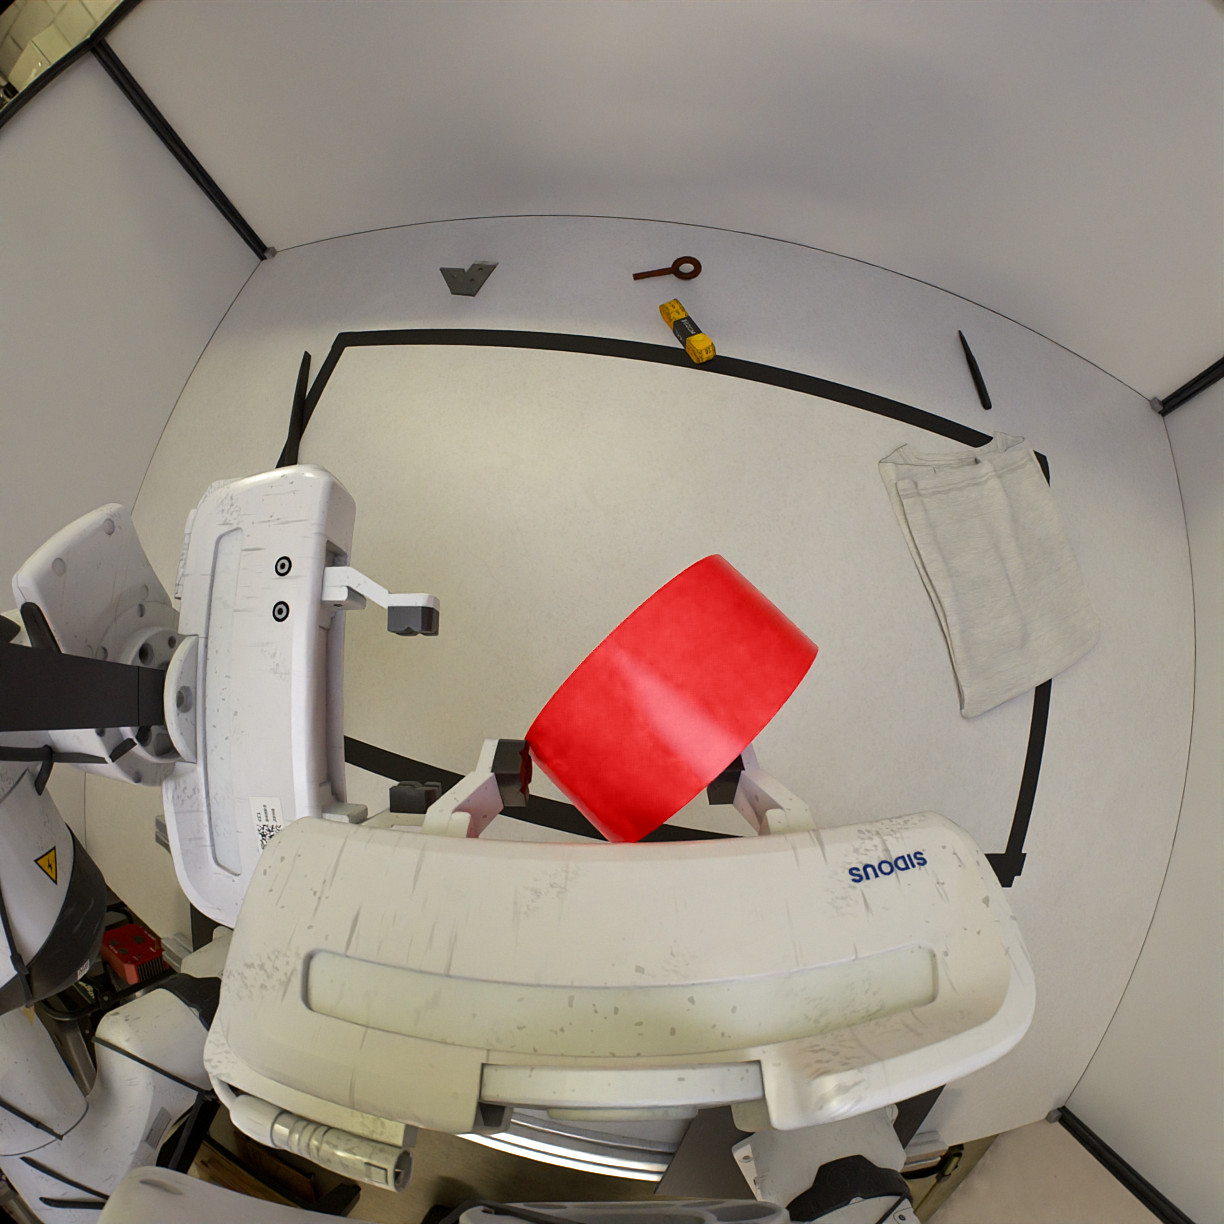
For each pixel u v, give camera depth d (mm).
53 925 79
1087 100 138
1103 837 358
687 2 213
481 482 477
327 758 174
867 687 418
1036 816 376
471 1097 55
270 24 173
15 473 287
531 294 522
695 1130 299
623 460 471
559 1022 73
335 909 87
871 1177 179
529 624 447
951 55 181
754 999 76
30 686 71
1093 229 276
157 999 200
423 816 159
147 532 512
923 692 412
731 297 503
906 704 412
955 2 121
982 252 405
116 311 368
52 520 370
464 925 89
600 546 456
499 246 546
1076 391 460
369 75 294
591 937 88
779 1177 223
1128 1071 204
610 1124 343
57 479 364
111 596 124
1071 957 331
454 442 488
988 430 456
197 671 144
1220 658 329
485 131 405
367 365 521
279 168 417
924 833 105
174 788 126
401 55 273
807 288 502
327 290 562
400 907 90
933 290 497
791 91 296
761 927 89
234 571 156
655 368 489
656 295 509
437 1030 68
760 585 441
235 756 142
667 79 314
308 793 146
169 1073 147
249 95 269
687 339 471
